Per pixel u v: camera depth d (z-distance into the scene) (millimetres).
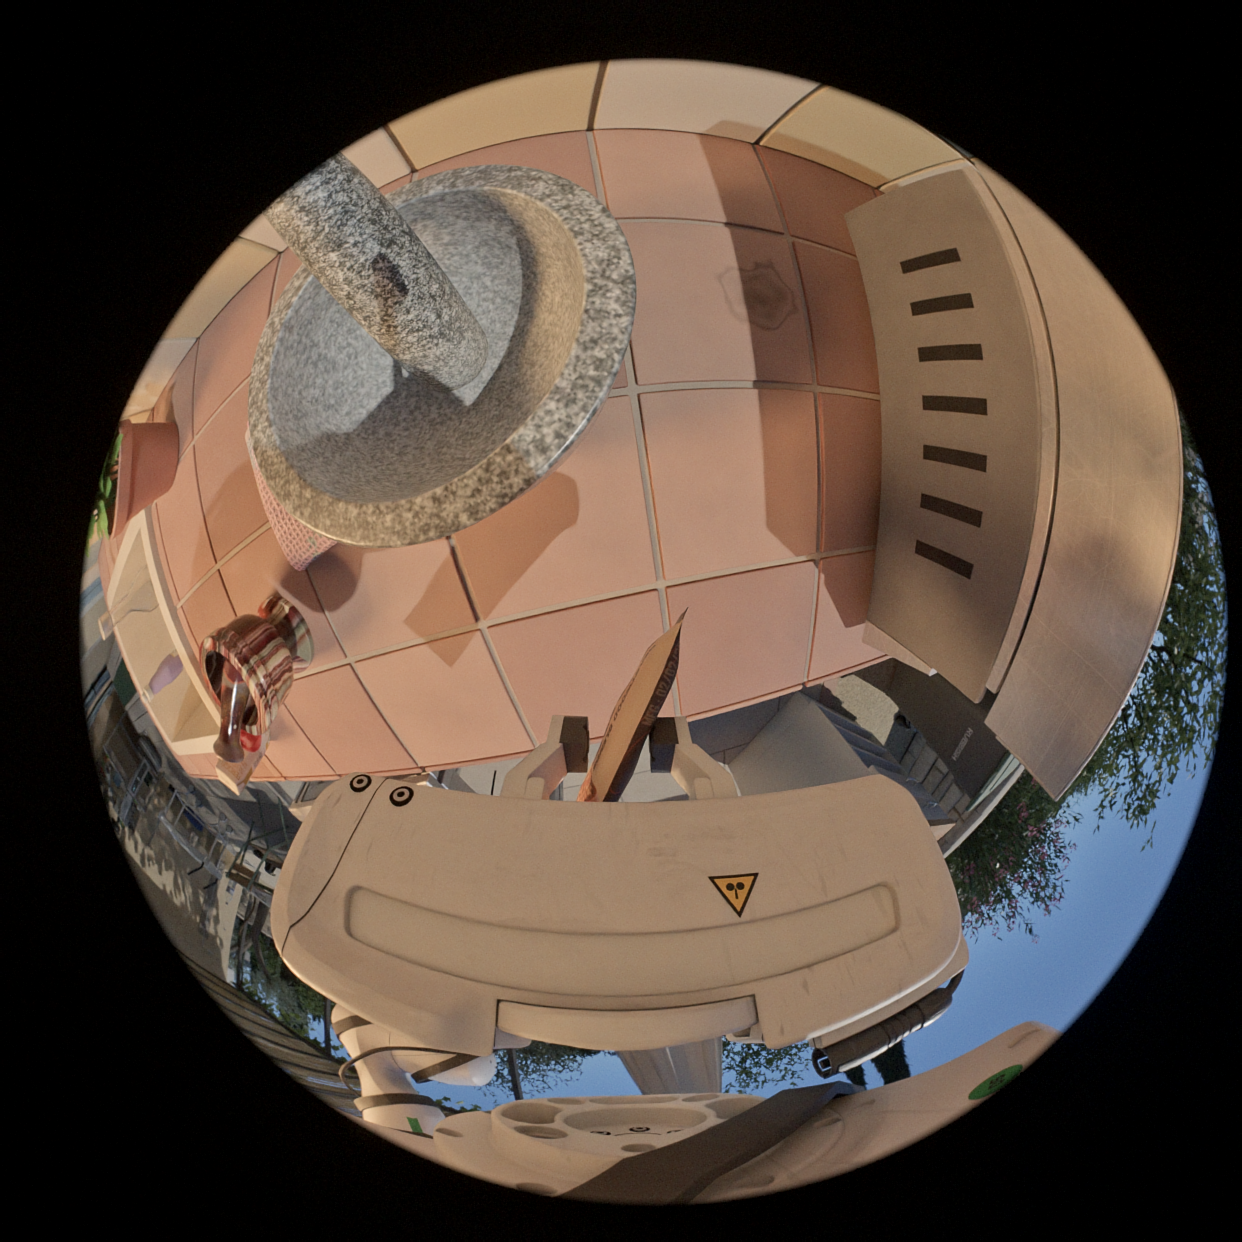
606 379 98
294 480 81
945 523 195
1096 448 53
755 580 298
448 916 54
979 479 151
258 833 1537
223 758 116
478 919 54
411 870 60
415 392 140
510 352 144
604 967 51
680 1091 579
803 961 50
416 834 69
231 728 131
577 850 75
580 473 228
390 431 136
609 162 87
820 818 84
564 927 57
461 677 285
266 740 242
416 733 304
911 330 144
